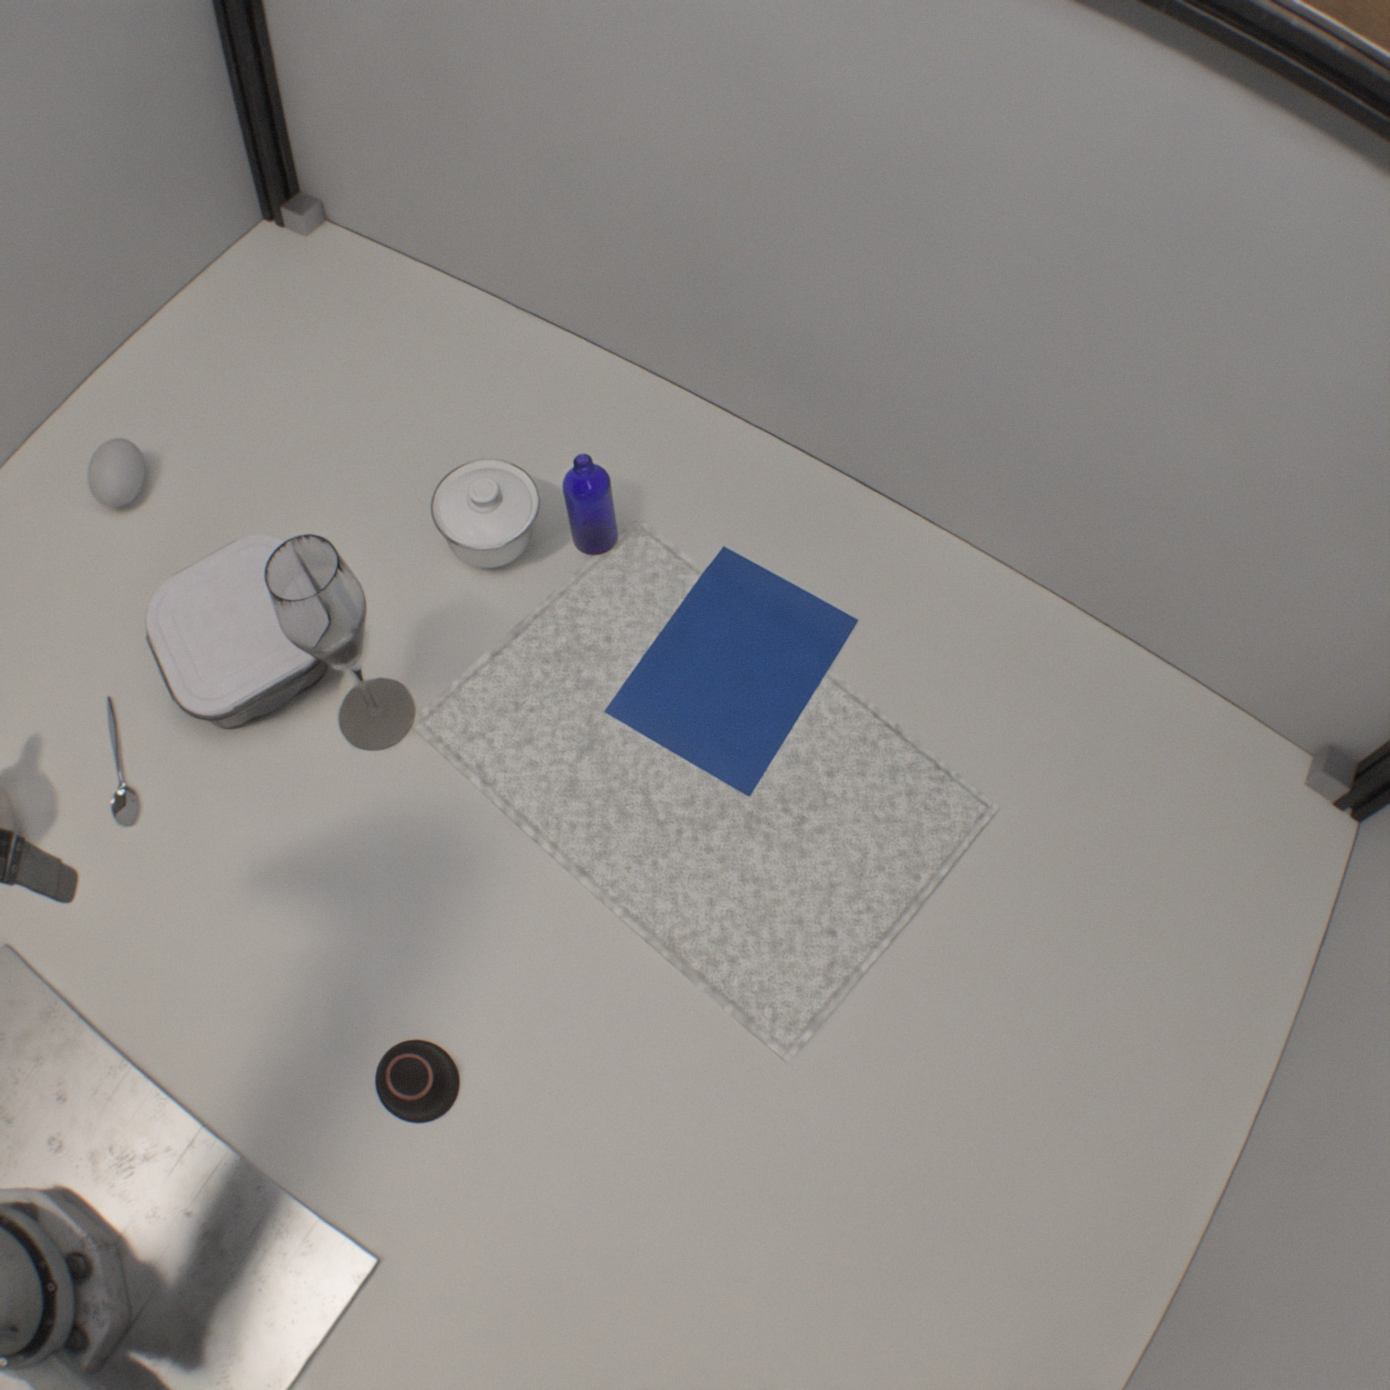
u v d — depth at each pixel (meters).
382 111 1.043
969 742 1.022
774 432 1.150
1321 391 0.729
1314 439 0.766
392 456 1.108
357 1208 0.803
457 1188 0.819
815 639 1.053
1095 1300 0.808
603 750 0.986
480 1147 0.836
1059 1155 0.863
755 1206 0.833
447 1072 0.837
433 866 0.933
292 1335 0.742
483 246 1.151
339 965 0.889
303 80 1.058
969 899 0.957
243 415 1.120
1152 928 0.956
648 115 0.883
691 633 1.042
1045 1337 0.793
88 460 1.084
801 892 0.945
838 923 0.936
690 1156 0.847
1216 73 0.584
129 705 0.969
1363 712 0.954
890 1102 0.877
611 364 1.180
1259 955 0.951
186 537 1.051
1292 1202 0.730
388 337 1.178
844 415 1.070
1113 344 0.819
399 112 1.033
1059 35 0.628
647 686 1.015
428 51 0.938
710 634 1.043
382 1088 0.819
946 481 1.063
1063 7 0.608
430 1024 0.875
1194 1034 0.915
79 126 0.906
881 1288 0.808
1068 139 0.693
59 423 1.103
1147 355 0.807
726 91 0.820
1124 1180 0.855
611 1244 0.811
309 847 0.930
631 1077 0.871
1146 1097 0.888
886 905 0.945
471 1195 0.818
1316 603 0.893
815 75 0.764
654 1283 0.799
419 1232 0.801
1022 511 1.034
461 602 1.042
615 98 0.884
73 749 0.945
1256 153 0.613
